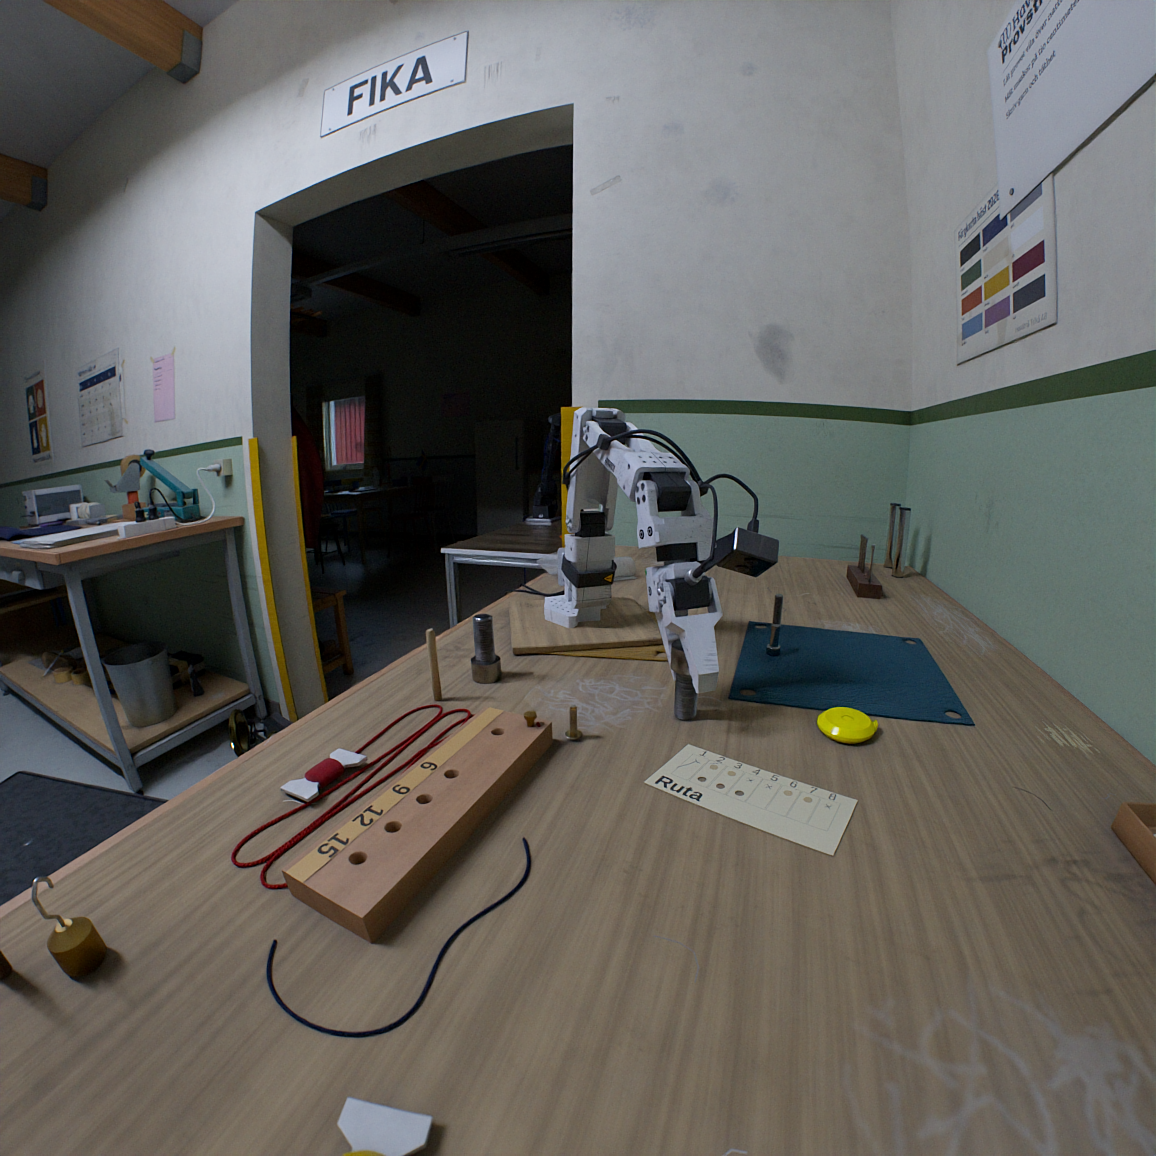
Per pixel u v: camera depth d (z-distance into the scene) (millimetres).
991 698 422
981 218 580
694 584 392
